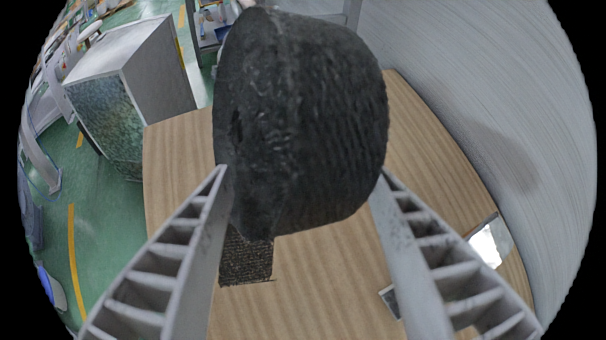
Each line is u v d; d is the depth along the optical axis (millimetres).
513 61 317
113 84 709
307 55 68
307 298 339
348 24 677
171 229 69
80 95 723
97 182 1325
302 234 393
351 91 74
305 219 85
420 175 467
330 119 70
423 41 535
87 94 727
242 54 93
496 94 390
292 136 64
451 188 455
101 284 971
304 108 65
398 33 608
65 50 1328
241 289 338
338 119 72
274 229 79
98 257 1058
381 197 87
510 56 320
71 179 1303
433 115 563
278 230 84
